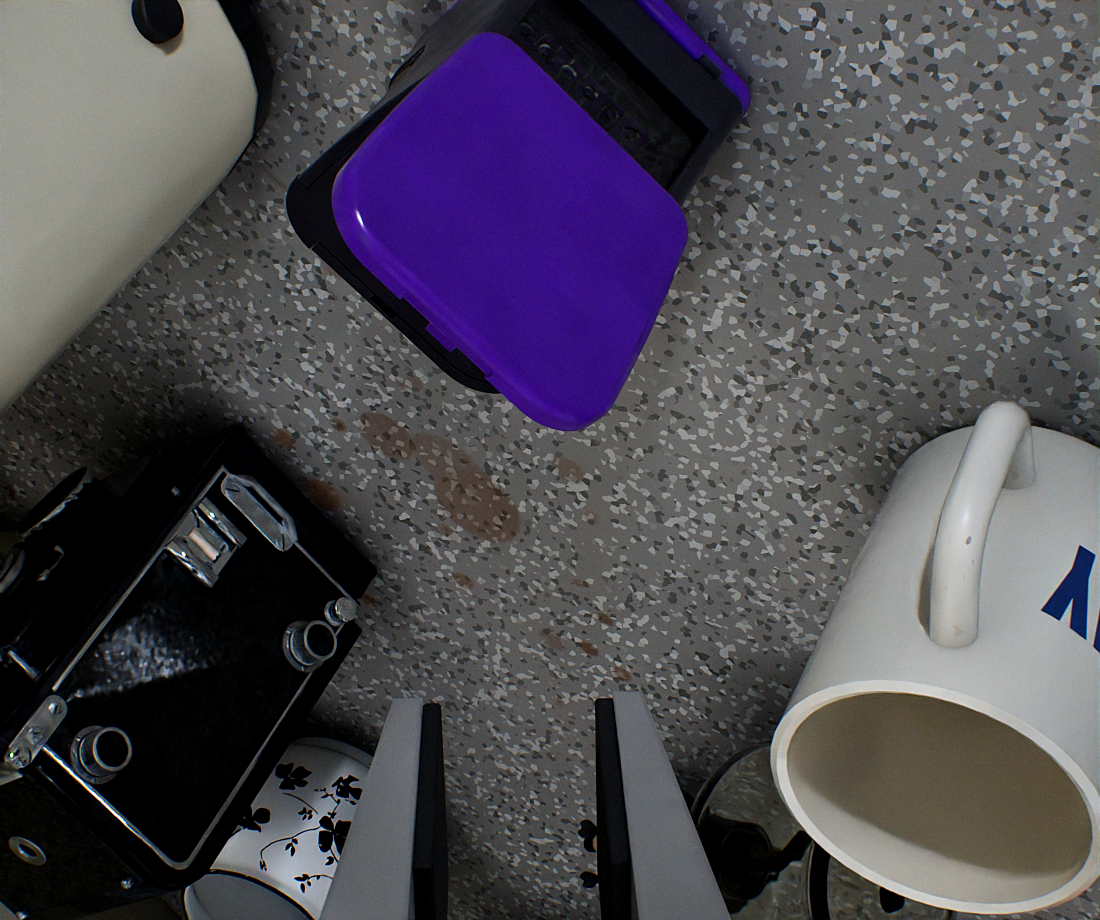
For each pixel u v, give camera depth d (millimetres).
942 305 505
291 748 724
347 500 648
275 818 697
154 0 488
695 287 533
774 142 493
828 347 528
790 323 528
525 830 731
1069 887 479
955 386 520
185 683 595
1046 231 479
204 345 626
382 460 628
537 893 756
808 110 483
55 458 695
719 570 601
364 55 525
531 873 748
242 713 605
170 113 494
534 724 687
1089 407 508
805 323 526
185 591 605
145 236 497
